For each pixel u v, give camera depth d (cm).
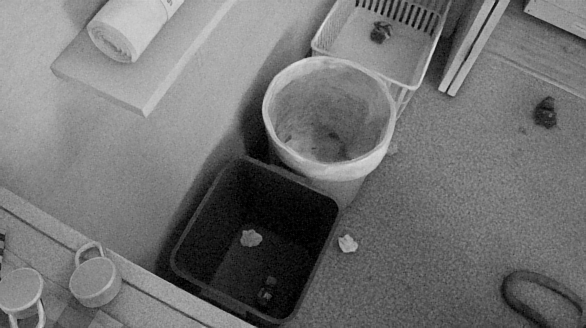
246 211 136.7
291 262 138.2
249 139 141.6
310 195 111.7
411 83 167.0
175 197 102.4
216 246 126.5
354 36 181.3
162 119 80.6
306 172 111.8
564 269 142.5
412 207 149.6
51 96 50.5
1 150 46.0
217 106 103.9
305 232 131.5
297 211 122.3
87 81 47.4
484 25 140.2
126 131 70.4
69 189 61.6
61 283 43.3
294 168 112.8
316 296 134.4
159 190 92.2
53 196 58.5
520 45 187.2
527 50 186.2
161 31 51.1
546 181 157.5
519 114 170.2
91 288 39.9
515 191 154.8
